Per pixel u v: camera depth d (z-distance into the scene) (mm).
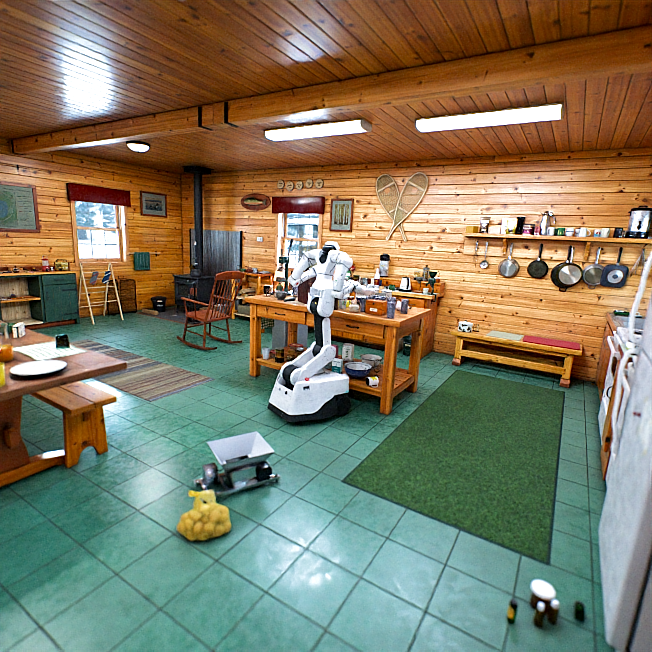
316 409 3386
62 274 6241
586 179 4698
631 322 1907
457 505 2452
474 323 5618
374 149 5150
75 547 1986
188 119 3850
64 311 6329
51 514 2201
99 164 6856
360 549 2068
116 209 7364
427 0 1954
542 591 1751
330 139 4756
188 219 8327
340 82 2982
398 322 3450
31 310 6287
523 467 2920
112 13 2223
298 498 2447
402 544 2118
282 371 3486
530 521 2342
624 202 4546
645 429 1520
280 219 7136
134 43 2568
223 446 2593
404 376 4137
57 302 6223
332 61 2676
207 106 3699
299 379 3375
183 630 1599
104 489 2437
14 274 5680
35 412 3384
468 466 2894
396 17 2115
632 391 1910
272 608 1714
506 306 5365
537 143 4449
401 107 3508
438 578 1914
